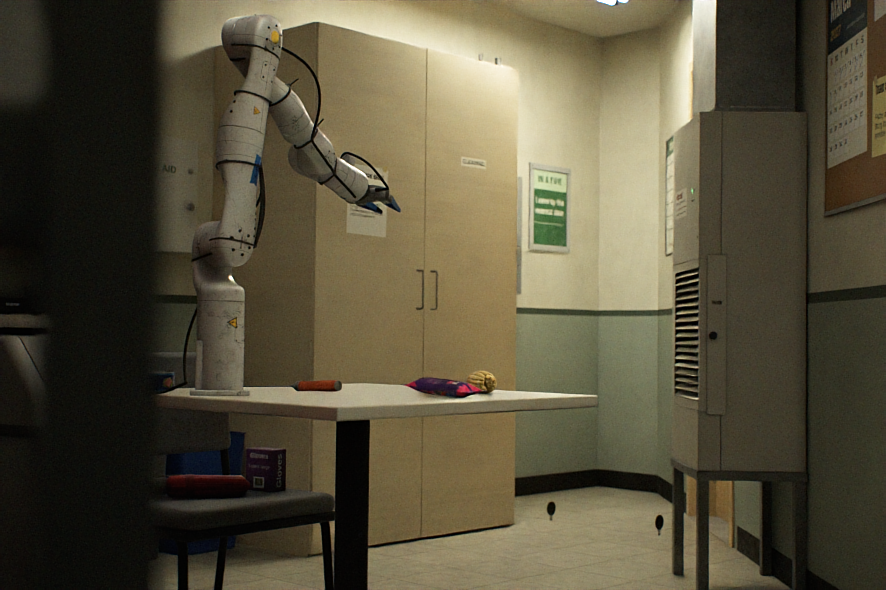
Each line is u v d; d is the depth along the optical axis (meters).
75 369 0.325
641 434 7.084
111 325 0.333
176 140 5.071
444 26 6.419
